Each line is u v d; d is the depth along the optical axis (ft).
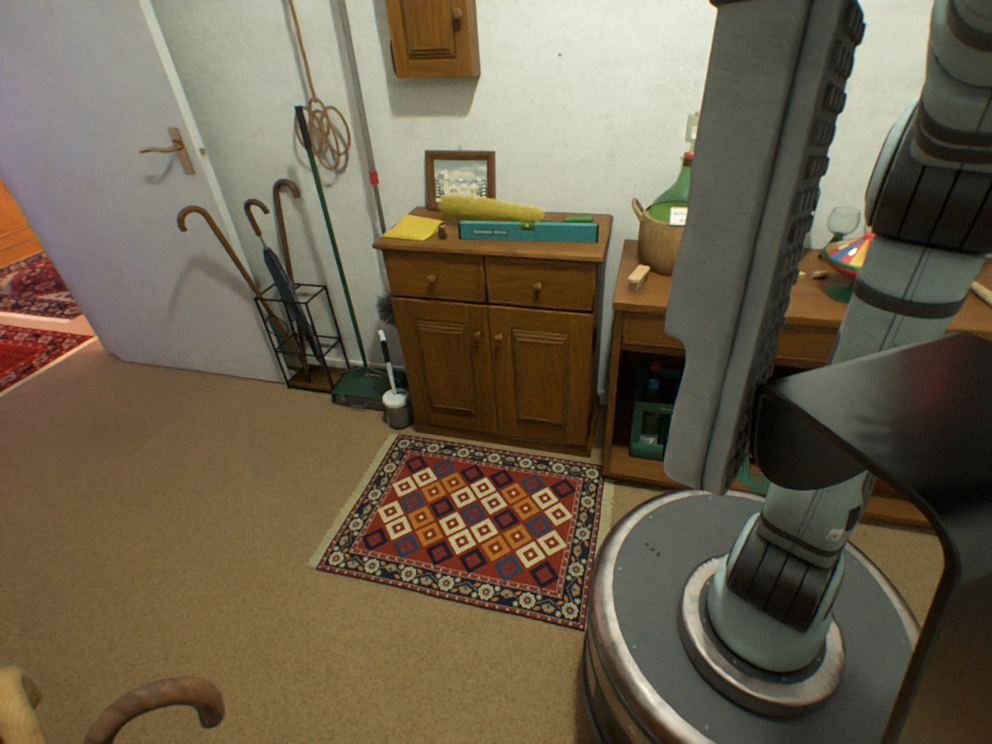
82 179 6.344
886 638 2.897
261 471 6.181
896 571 4.758
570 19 4.540
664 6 4.322
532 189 5.496
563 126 5.059
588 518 5.385
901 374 0.234
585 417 5.722
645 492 5.651
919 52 4.086
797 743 2.515
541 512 5.476
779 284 0.240
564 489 5.719
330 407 7.120
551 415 5.792
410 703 4.045
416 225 5.262
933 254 1.491
